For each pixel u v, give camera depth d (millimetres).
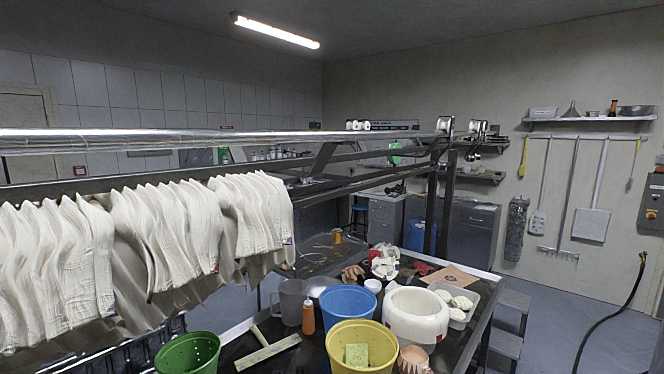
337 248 2433
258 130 491
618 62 2791
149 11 2832
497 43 3383
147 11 2832
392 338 1111
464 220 3512
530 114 3108
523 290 3347
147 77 3030
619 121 2848
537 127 3266
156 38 3044
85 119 2694
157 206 545
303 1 2579
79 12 2563
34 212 432
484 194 3719
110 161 2885
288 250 810
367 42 3775
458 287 1691
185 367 1155
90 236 446
